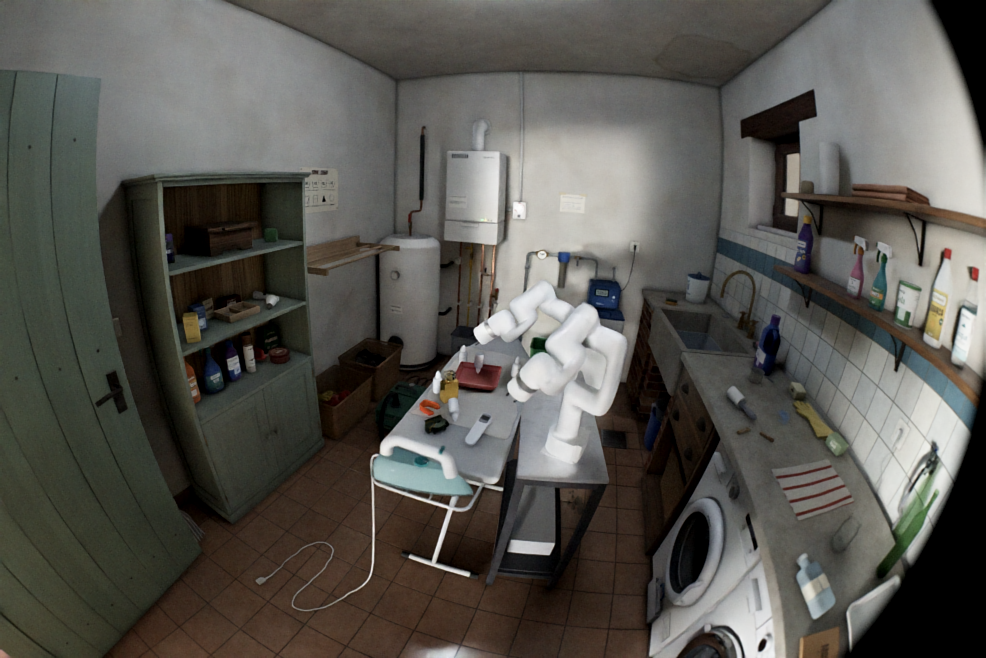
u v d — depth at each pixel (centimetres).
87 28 84.2
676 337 169.7
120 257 123.3
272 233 184.2
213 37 145.0
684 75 206.5
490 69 281.0
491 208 281.7
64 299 75.6
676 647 48.6
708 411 104.9
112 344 93.8
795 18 73.3
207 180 128.9
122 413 95.0
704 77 196.7
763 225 173.4
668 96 228.8
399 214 352.6
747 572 43.5
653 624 73.6
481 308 335.7
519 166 296.6
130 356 129.1
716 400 105.7
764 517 46.6
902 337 27.4
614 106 251.5
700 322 207.0
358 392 243.3
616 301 259.6
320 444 215.5
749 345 146.9
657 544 113.0
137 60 111.7
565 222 289.3
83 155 77.7
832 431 60.2
